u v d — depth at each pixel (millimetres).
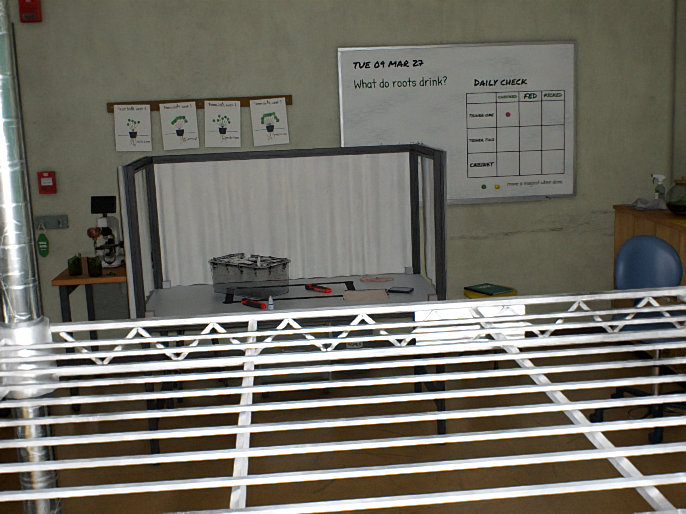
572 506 3422
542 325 498
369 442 340
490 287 5285
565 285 5581
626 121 5414
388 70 5217
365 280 4450
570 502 3456
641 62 5353
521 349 5321
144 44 5083
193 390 409
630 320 502
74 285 4819
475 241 5476
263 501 3579
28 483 544
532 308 5591
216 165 4452
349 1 5137
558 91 5328
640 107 5405
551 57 5285
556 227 5504
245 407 385
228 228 4528
